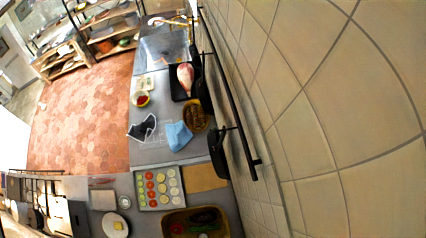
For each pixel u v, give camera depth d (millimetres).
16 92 2472
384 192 76
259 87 367
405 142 59
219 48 646
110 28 2293
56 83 2532
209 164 1038
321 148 187
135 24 2411
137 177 967
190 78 1293
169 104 1253
